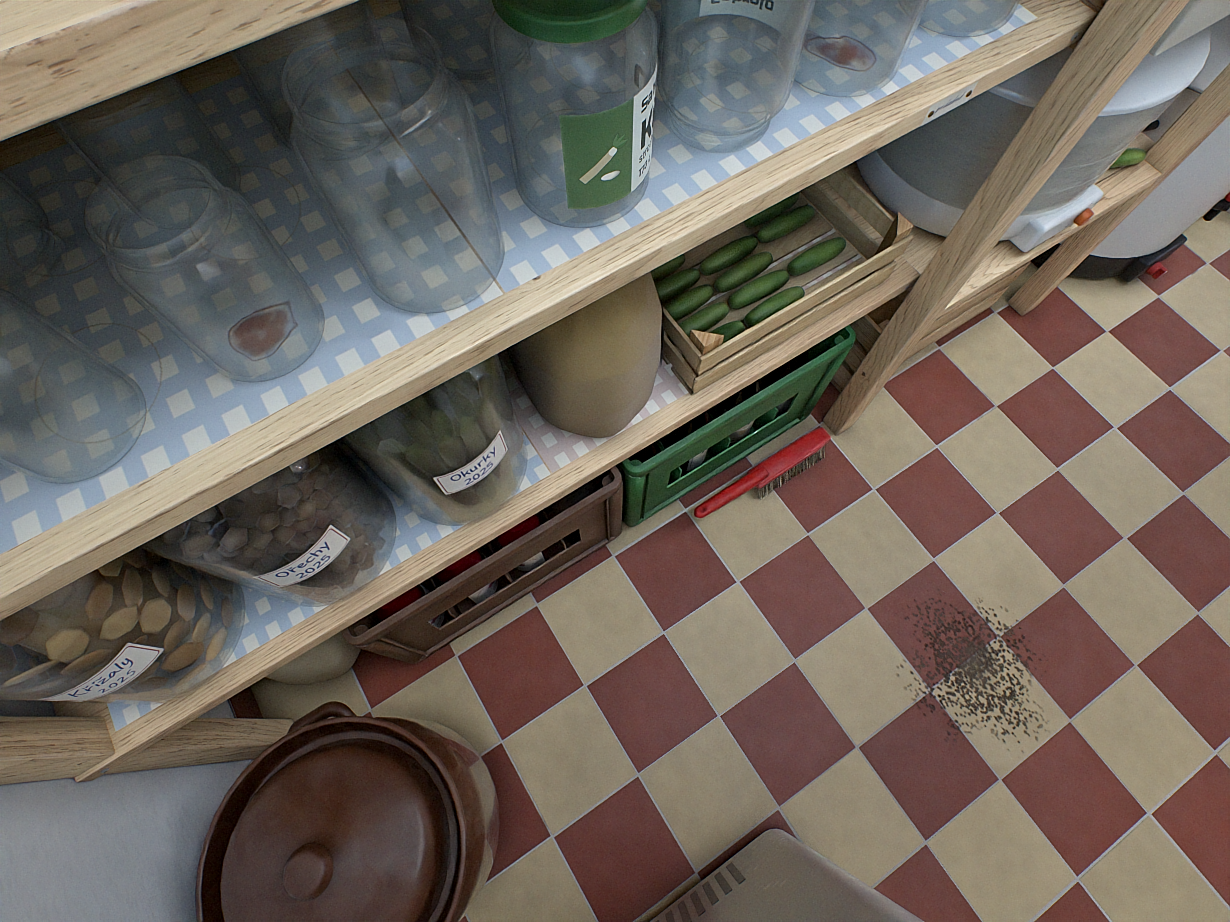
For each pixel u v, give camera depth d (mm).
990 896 911
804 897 633
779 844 822
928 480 1147
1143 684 1017
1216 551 1097
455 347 407
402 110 485
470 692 1016
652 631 1051
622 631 1051
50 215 448
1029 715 1000
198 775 788
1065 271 1151
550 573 1063
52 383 398
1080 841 936
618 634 1049
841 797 959
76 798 606
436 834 656
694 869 925
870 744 986
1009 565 1089
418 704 1010
